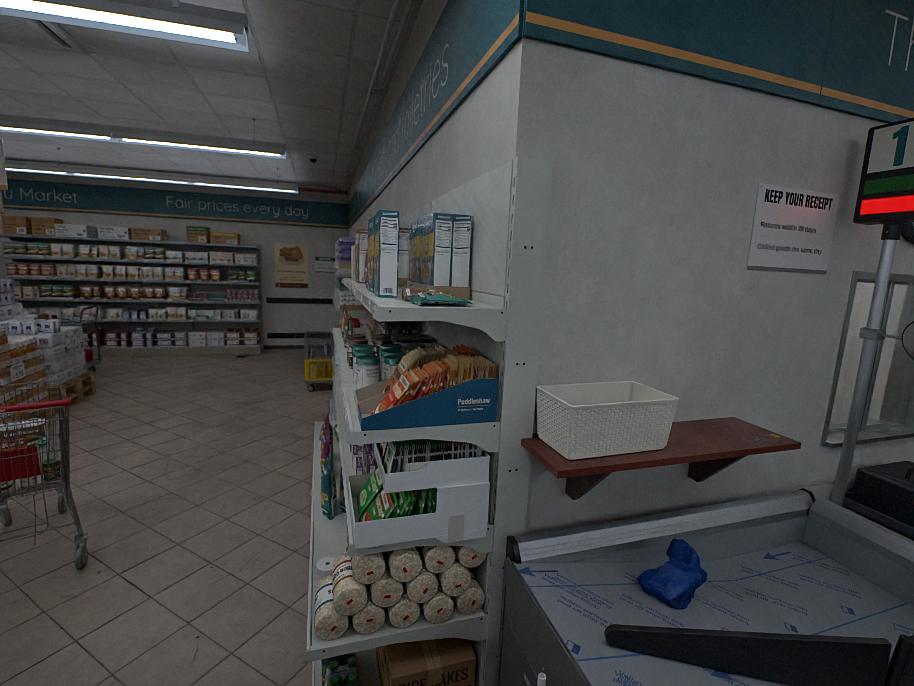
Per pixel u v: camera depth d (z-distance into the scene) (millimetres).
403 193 2959
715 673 1058
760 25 1406
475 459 1350
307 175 7437
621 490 1589
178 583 2412
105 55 3126
